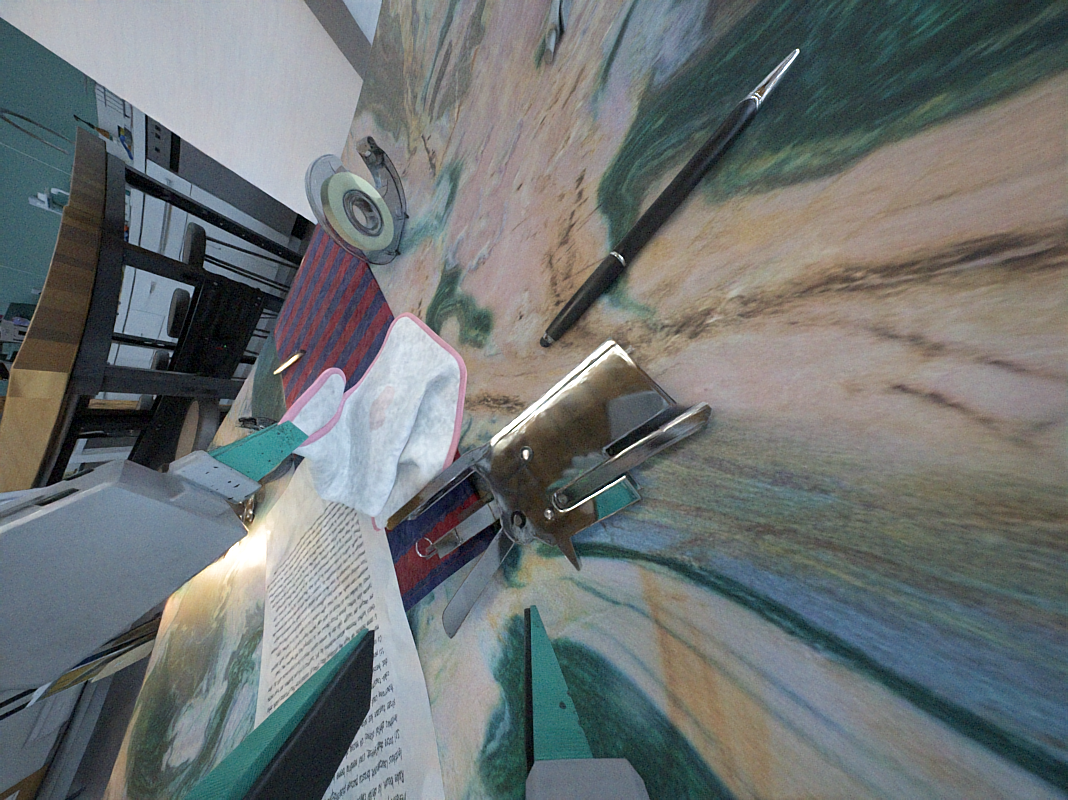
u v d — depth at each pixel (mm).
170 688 484
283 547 353
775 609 95
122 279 2826
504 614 153
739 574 99
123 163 1386
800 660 92
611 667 120
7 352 3396
